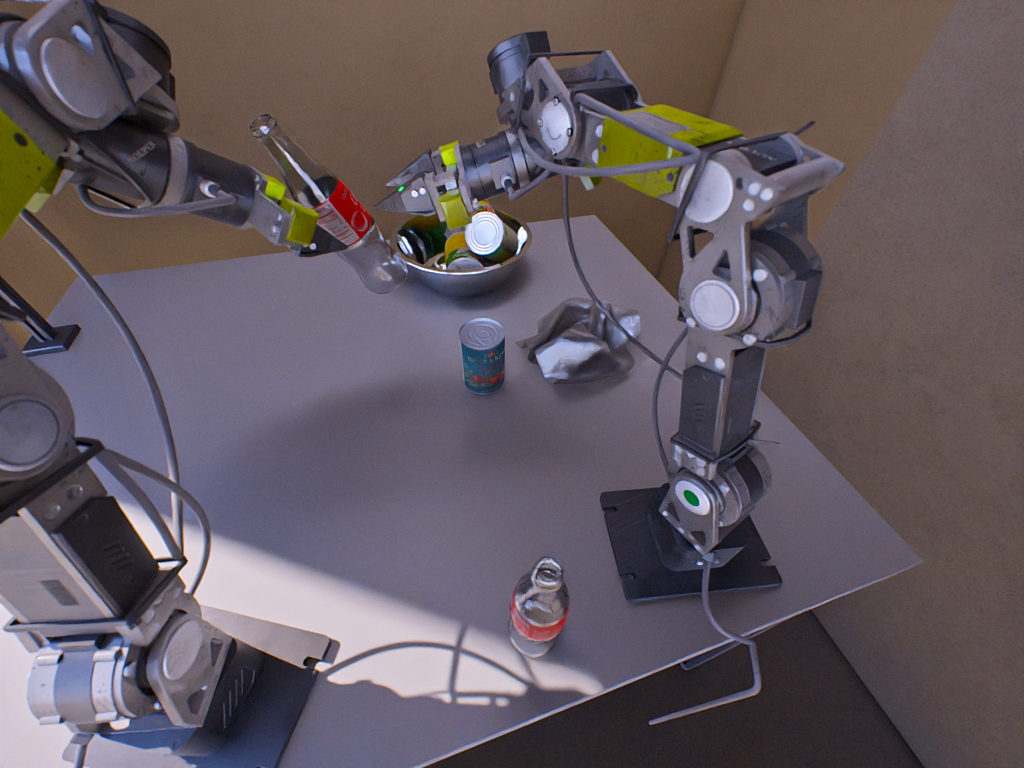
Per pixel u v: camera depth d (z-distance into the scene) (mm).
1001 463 697
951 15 645
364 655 413
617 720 975
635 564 472
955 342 723
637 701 1000
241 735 363
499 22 859
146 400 626
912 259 758
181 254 986
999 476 703
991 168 637
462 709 387
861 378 889
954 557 790
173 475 318
